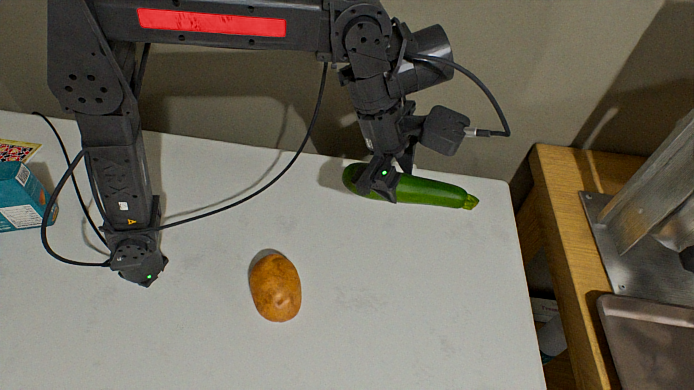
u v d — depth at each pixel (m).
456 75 0.767
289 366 0.545
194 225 0.694
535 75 0.743
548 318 1.204
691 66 0.690
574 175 0.784
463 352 0.570
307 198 0.749
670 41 0.664
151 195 0.532
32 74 0.928
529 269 1.216
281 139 0.963
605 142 0.831
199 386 0.523
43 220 0.420
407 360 0.558
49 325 0.567
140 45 0.824
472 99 0.801
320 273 0.643
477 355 0.568
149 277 0.607
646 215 0.603
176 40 0.344
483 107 0.811
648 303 0.577
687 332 0.576
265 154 0.823
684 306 0.575
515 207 1.019
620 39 0.673
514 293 0.637
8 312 0.577
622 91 0.742
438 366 0.555
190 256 0.652
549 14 0.660
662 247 0.669
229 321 0.583
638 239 0.615
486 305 0.620
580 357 0.578
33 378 0.520
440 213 0.740
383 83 0.419
